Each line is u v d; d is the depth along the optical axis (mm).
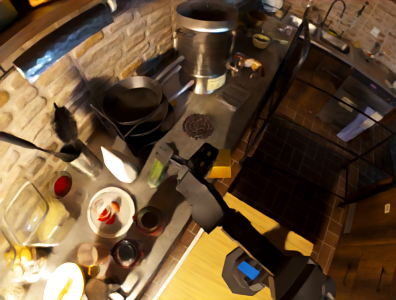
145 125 737
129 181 706
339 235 1477
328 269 1348
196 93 947
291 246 682
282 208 1599
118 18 577
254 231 310
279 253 288
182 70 858
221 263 659
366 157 1854
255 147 1853
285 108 2095
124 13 583
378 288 686
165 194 726
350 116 1657
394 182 951
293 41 957
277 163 1785
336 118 1812
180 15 590
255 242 301
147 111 669
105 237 637
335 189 1676
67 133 560
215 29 602
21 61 278
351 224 1299
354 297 833
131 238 652
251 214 740
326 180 1718
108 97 665
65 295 486
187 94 943
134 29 675
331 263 1275
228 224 316
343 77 1400
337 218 1549
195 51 706
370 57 1277
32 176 601
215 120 876
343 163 1807
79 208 688
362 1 1042
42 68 322
